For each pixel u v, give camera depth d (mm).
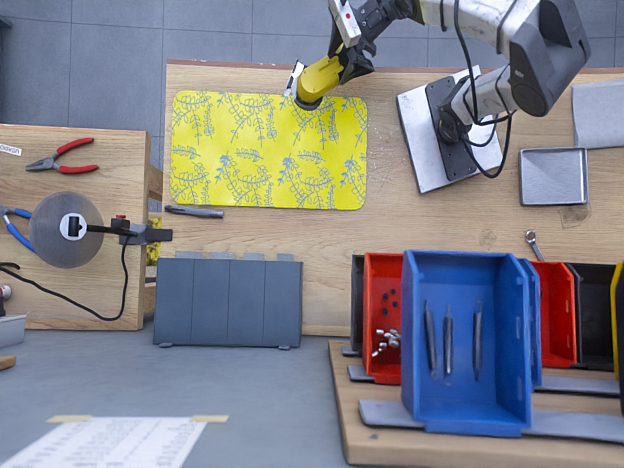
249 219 1049
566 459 381
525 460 381
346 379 585
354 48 844
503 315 459
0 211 1048
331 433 453
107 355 789
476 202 1051
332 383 638
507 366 449
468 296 483
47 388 592
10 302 1049
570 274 731
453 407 449
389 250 1045
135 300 1049
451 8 697
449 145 1031
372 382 576
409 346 440
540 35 608
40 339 932
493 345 480
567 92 1065
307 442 429
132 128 1934
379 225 1048
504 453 381
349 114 1058
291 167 1051
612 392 565
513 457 381
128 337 968
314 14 1961
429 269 479
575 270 785
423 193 1052
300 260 1044
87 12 1962
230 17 1961
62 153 1059
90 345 875
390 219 1049
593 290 792
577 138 1057
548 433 411
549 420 440
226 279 888
